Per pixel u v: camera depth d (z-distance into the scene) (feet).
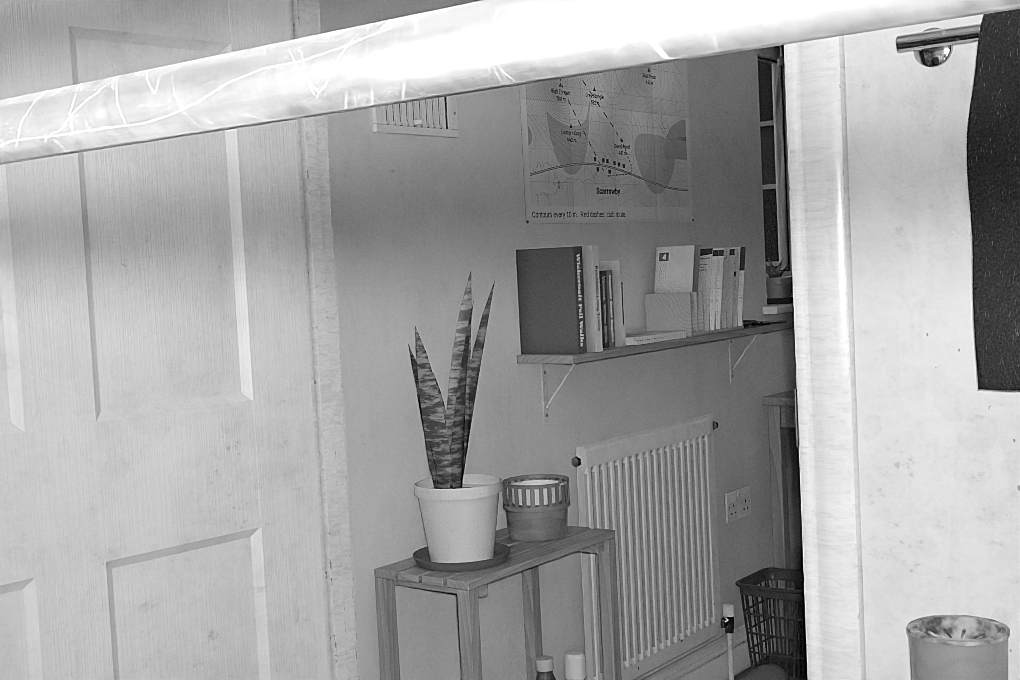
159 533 6.173
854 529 5.060
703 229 11.739
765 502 12.692
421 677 8.680
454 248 8.970
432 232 8.788
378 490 8.359
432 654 8.770
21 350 5.665
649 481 10.515
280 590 6.697
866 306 5.016
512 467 9.481
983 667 4.427
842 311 5.014
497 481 8.366
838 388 5.048
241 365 6.546
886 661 5.078
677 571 10.903
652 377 11.032
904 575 5.008
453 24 0.674
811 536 5.183
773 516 12.560
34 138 0.906
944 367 4.852
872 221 4.976
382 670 8.229
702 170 11.729
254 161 6.571
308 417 6.829
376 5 8.363
